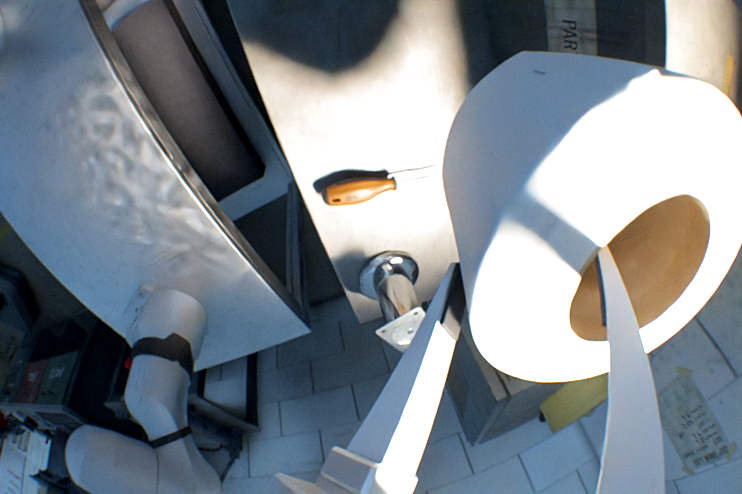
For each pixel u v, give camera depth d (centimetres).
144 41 58.1
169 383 34.8
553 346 10.1
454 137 14.1
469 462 92.1
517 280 8.3
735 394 18.1
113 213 34.6
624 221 6.4
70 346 116.1
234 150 90.3
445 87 31.4
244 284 49.3
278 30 23.8
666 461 34.8
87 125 25.5
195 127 81.5
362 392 129.0
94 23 18.7
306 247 153.3
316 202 37.7
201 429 89.4
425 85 30.9
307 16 23.6
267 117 108.4
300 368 146.6
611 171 5.7
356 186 34.3
